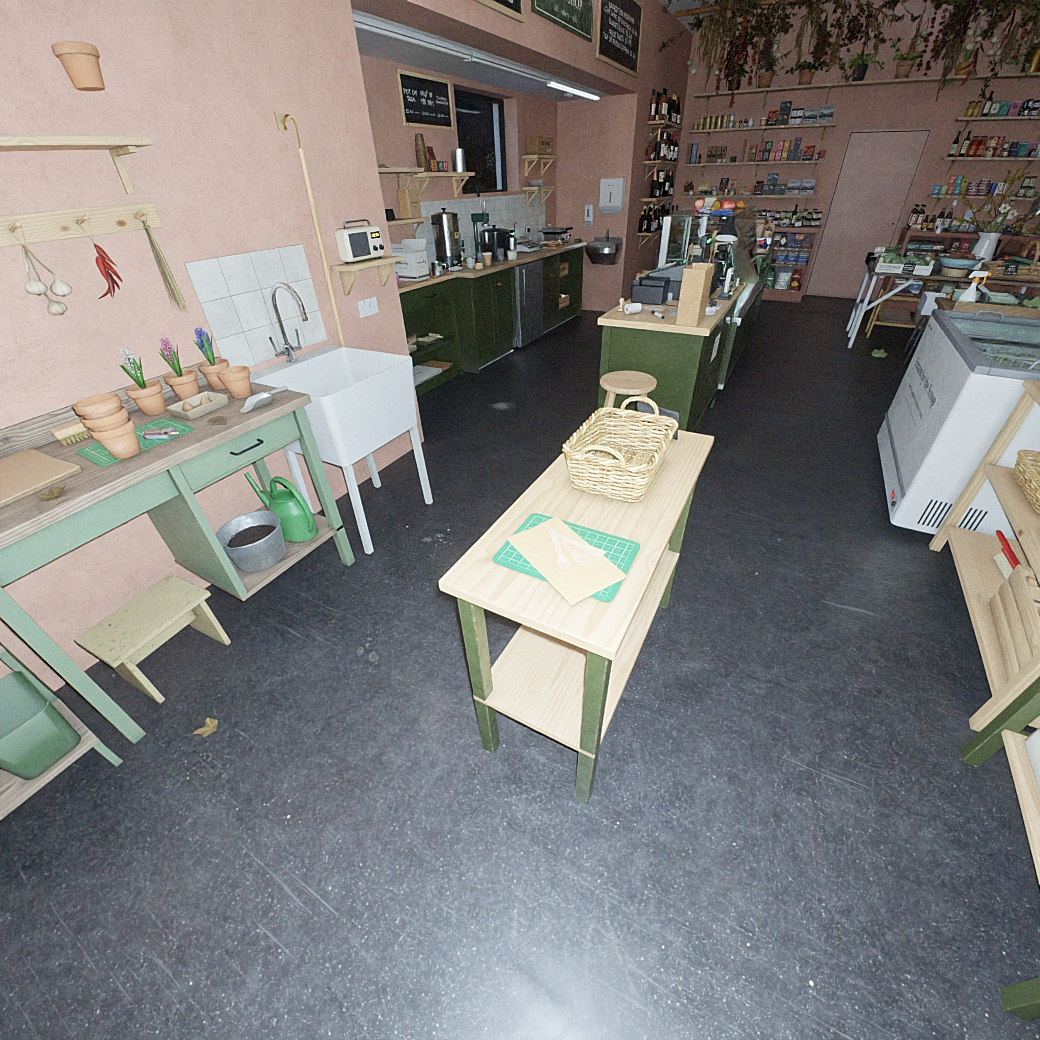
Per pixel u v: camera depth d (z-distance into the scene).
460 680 1.737
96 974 1.072
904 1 3.945
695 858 1.247
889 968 1.039
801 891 1.173
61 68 1.307
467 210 4.522
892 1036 0.948
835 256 6.557
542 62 3.567
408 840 1.310
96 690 1.412
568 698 1.309
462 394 4.080
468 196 4.490
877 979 1.025
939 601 1.954
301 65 1.910
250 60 1.739
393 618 1.998
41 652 1.260
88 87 1.302
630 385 2.336
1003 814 1.284
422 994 1.044
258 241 1.973
